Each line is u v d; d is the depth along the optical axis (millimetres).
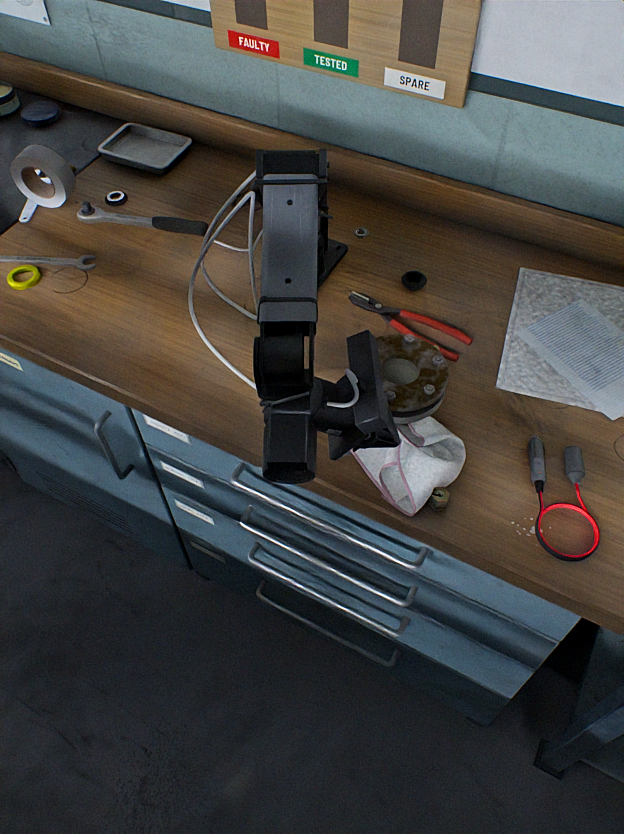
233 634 1703
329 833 1441
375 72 1151
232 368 783
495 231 1235
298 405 737
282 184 723
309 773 1510
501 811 1459
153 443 1211
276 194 723
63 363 1067
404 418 913
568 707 1584
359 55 1143
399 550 1038
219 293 785
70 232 1264
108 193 1336
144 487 1413
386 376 983
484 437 965
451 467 884
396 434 869
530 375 1027
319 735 1557
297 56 1201
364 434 777
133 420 1193
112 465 1281
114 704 1607
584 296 1128
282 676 1639
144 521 1592
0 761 1537
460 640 1179
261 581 1487
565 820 1447
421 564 972
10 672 1657
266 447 743
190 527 1456
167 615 1736
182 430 1023
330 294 1149
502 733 1553
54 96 1551
